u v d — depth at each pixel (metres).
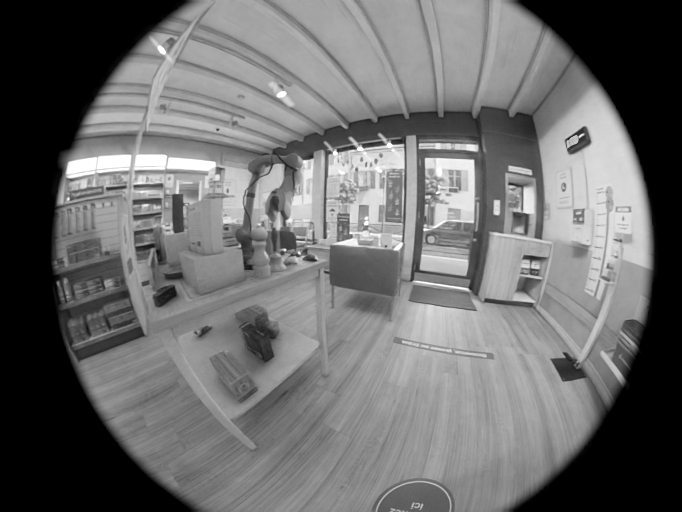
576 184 0.632
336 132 2.804
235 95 1.384
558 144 0.741
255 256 0.487
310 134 3.074
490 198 1.756
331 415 0.634
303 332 1.358
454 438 0.415
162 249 0.516
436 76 1.106
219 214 0.379
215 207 0.363
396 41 0.776
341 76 1.316
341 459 0.389
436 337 1.278
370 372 0.956
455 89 1.309
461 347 1.101
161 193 1.816
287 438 0.463
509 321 1.304
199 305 0.288
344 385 0.847
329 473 0.313
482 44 0.450
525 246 1.413
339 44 0.867
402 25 0.552
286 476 0.263
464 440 0.384
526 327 1.119
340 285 1.693
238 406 0.401
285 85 1.466
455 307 1.753
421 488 0.202
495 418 0.431
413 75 1.264
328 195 3.239
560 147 0.724
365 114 2.335
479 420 0.464
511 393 0.537
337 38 0.781
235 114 1.718
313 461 0.365
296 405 0.670
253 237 0.471
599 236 0.397
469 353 1.013
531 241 1.360
